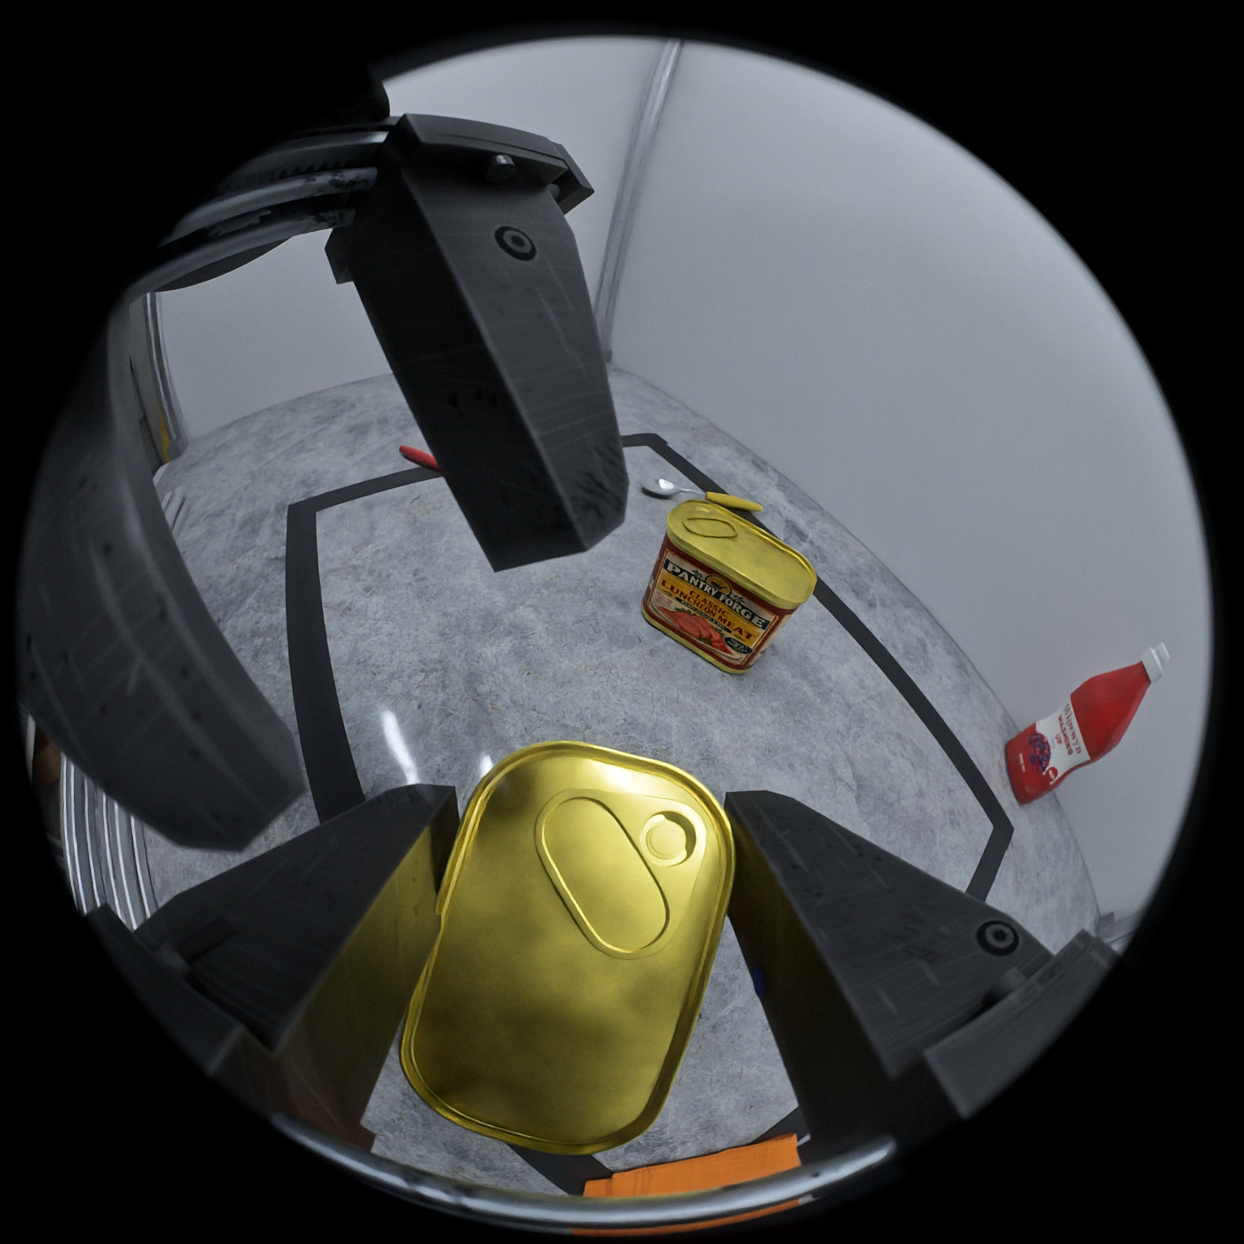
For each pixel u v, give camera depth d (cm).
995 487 27.5
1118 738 14.1
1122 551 15.4
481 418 5.0
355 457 37.6
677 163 34.6
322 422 42.5
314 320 39.8
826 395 40.8
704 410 58.9
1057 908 16.7
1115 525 15.5
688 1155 7.9
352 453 38.1
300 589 25.7
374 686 22.6
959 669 34.5
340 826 6.1
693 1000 5.9
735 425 55.1
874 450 38.7
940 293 21.9
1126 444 11.0
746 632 24.8
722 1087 11.4
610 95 22.9
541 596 29.6
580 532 5.4
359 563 28.3
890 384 33.1
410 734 21.4
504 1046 5.2
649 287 55.4
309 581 26.3
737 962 16.5
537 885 7.1
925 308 24.5
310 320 39.3
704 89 18.3
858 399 37.5
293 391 46.8
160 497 29.0
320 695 21.3
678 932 6.7
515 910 6.8
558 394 5.0
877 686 30.4
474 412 5.0
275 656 22.0
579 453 5.4
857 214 22.8
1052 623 25.3
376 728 21.1
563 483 5.1
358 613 25.6
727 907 6.7
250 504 30.5
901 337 28.9
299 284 32.9
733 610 24.4
